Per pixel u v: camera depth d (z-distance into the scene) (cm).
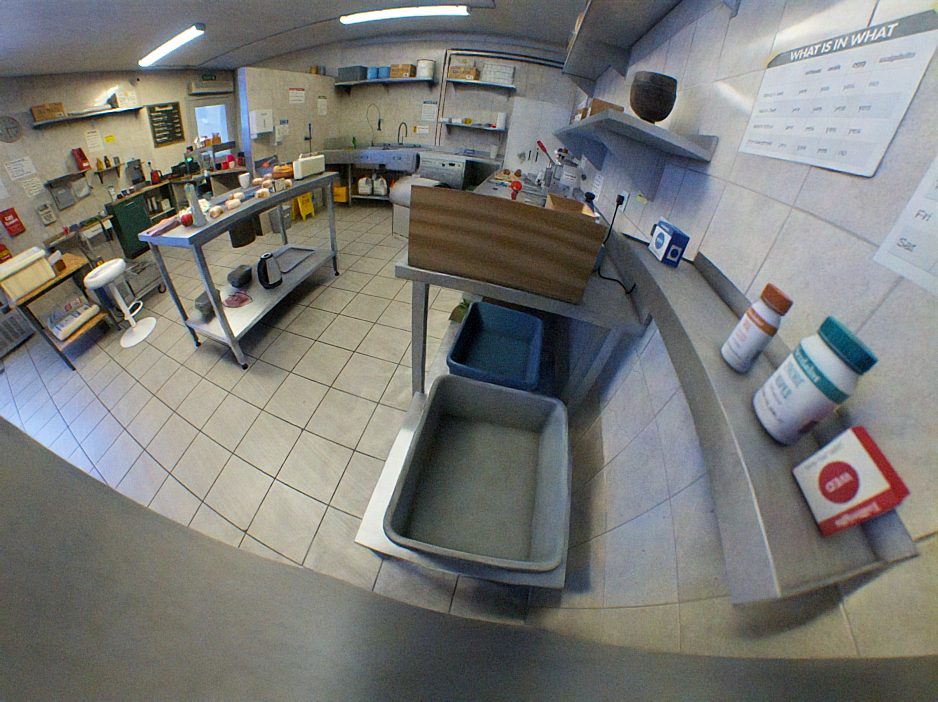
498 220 61.6
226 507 86.6
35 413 65.3
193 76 216.6
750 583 8.7
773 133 23.0
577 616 49.6
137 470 79.6
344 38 246.8
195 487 87.3
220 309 116.6
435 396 80.2
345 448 123.9
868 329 12.0
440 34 243.9
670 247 42.2
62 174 110.1
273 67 278.7
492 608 79.1
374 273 242.6
